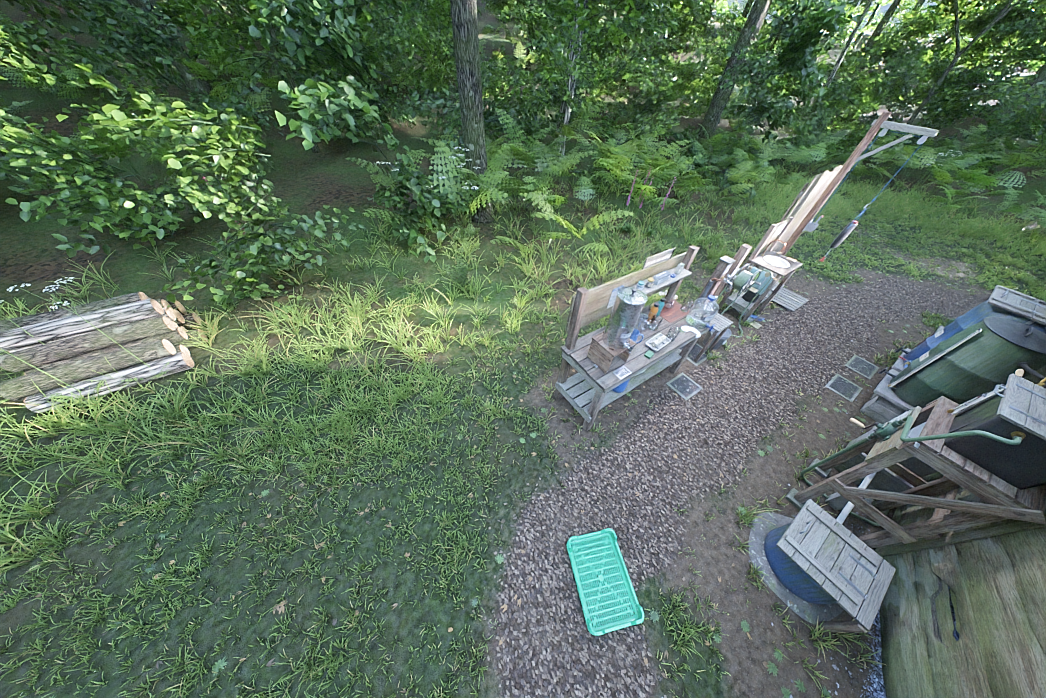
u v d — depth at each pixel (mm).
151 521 2309
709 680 1930
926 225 7867
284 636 1935
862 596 1995
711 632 2090
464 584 2177
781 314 4749
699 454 3006
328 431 2903
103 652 1834
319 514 2418
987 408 1811
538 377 3540
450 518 2442
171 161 2296
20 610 1934
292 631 1953
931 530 2034
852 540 2208
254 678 1806
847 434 3287
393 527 2377
